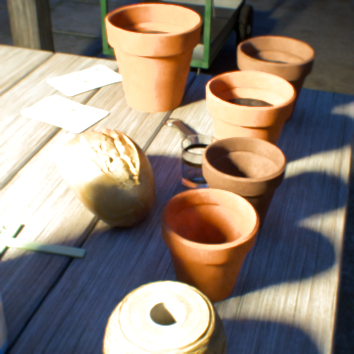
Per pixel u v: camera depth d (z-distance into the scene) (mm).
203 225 564
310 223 649
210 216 560
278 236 628
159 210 663
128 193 606
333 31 3480
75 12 3681
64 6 3778
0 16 3585
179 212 550
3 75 967
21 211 655
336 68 3006
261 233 632
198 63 2529
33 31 2219
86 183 605
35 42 2243
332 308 541
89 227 637
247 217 534
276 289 561
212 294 533
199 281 520
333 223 650
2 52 1051
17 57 1033
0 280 563
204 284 522
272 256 601
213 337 405
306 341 508
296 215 660
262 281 570
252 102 733
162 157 759
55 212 655
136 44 782
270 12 3759
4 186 707
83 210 659
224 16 3037
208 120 848
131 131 815
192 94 921
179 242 491
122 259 592
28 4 2162
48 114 844
